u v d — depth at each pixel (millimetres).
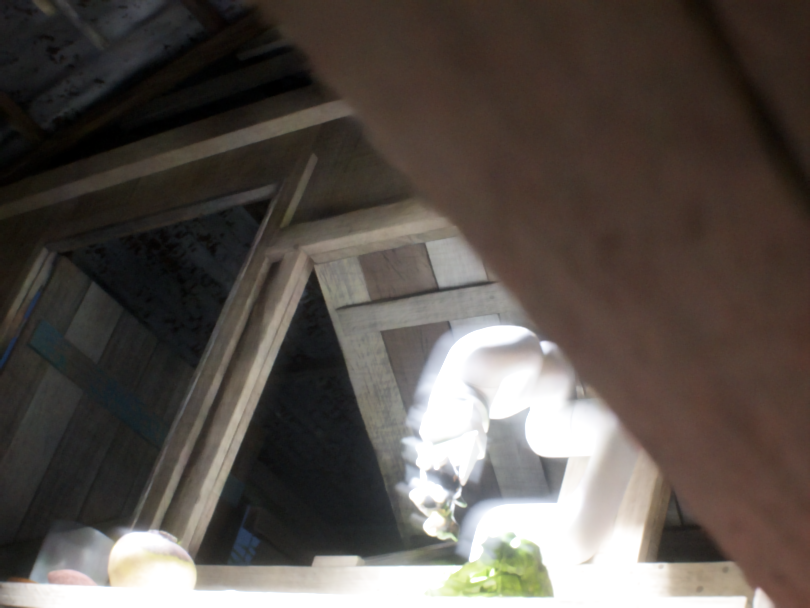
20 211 3742
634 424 365
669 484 389
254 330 2590
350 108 289
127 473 3545
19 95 3807
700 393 342
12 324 3340
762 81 247
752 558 414
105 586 2348
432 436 1514
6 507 3213
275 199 2858
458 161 293
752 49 239
